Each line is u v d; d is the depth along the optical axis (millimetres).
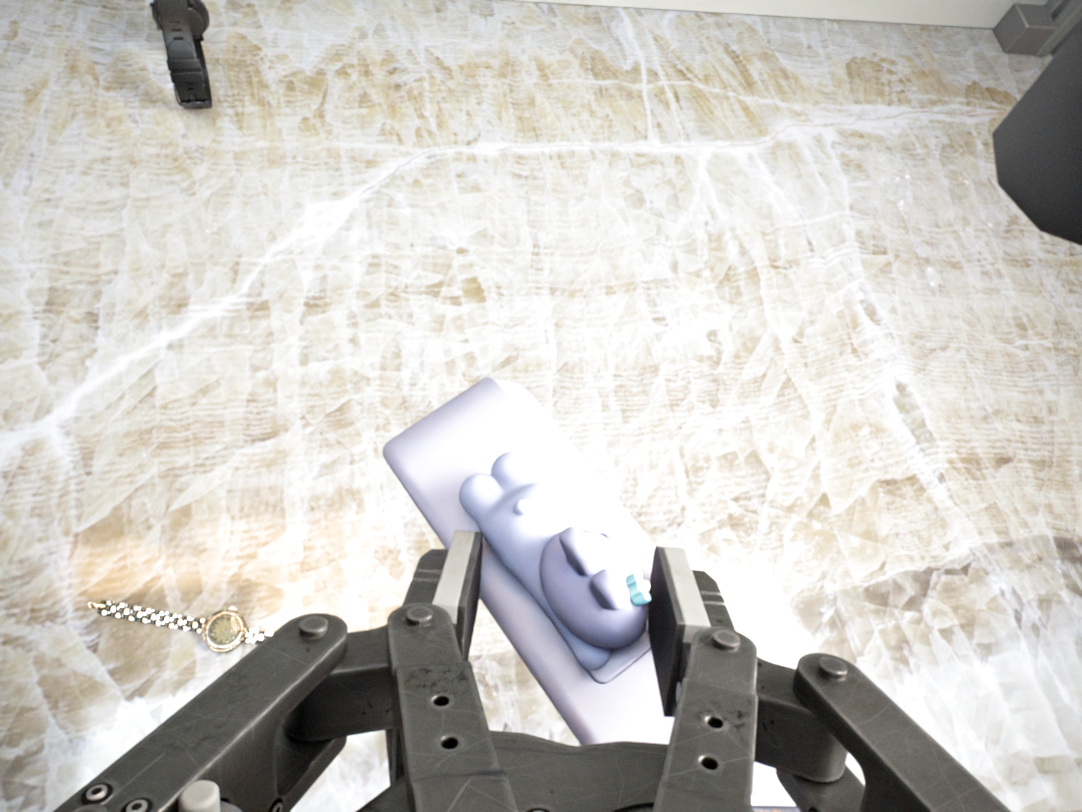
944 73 812
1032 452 633
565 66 717
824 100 761
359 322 572
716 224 672
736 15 790
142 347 534
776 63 771
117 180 584
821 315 652
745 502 568
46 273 544
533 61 712
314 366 551
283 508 507
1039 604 577
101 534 481
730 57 762
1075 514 616
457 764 103
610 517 200
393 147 643
